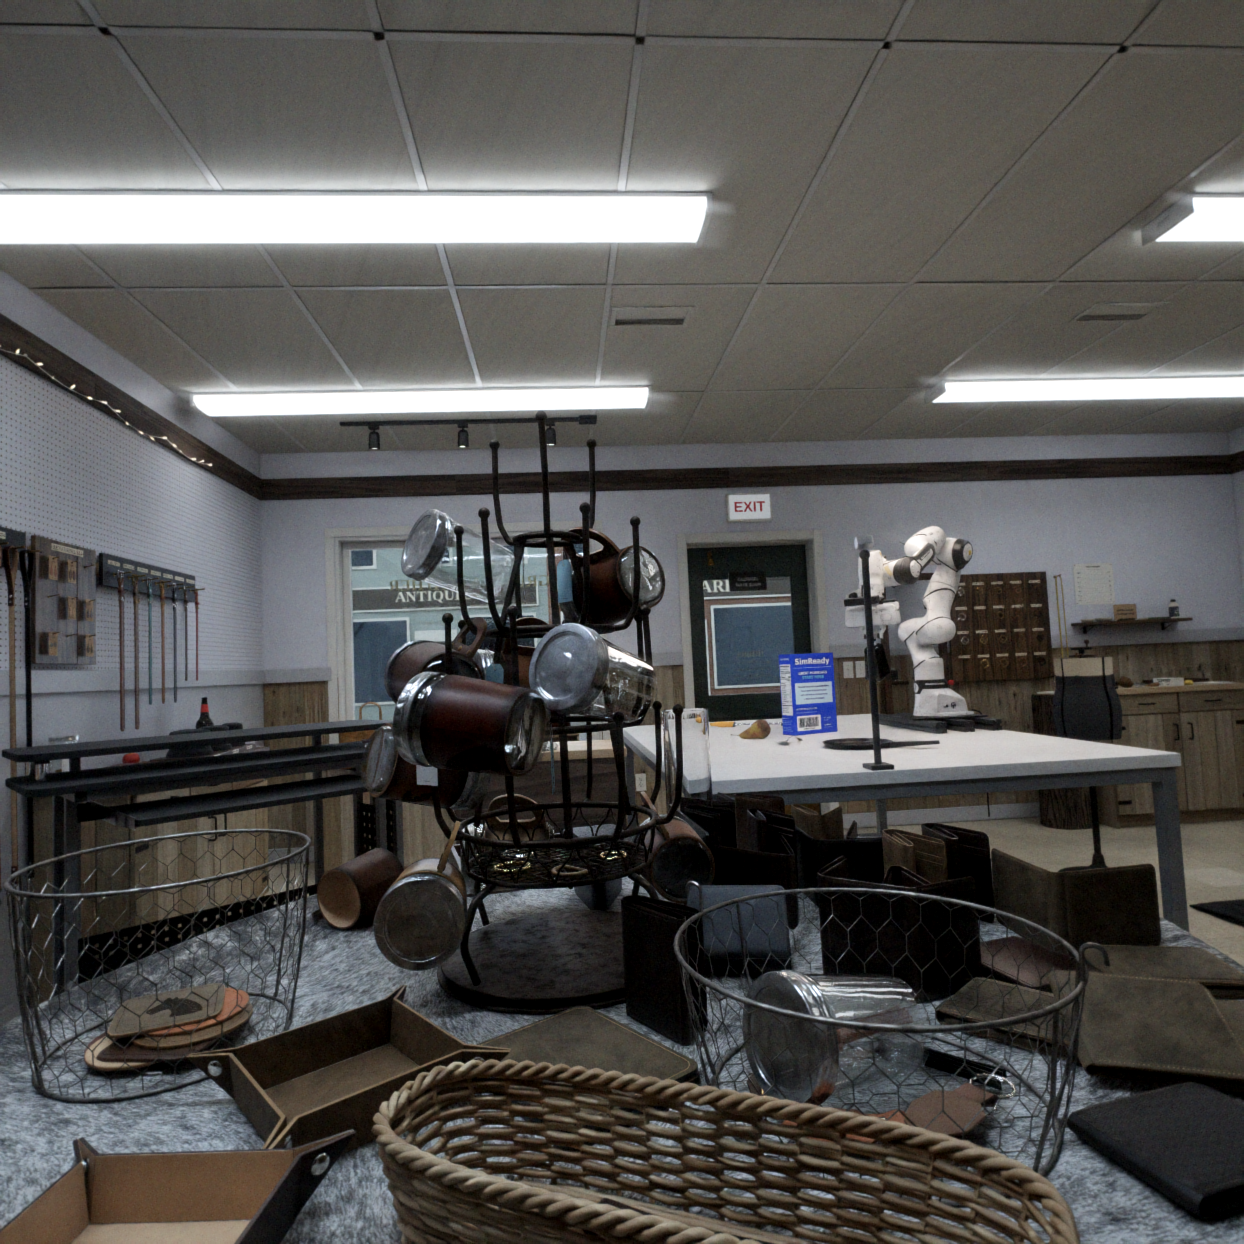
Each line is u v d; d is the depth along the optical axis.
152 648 3.790
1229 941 3.076
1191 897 3.626
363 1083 0.629
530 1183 0.494
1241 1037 0.611
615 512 5.425
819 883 0.798
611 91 2.103
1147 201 2.742
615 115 2.195
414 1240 0.423
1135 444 5.752
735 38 1.959
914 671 3.097
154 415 3.856
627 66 2.018
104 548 3.421
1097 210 2.785
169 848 3.112
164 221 2.485
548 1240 0.377
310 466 5.287
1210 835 4.767
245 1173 0.479
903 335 3.796
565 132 2.256
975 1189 0.398
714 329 3.631
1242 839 4.637
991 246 3.001
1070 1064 0.533
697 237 2.719
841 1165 0.432
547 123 2.215
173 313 3.240
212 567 4.496
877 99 2.179
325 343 3.588
